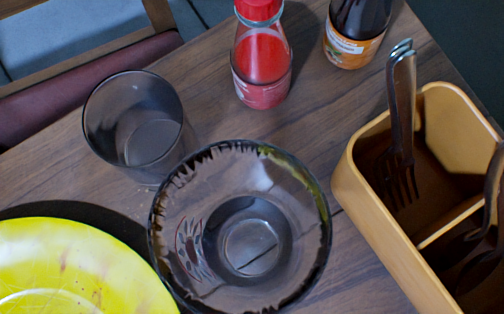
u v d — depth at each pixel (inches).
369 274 18.39
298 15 20.12
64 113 31.65
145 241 18.84
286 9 20.18
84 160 19.42
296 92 19.60
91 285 18.14
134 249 18.81
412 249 14.05
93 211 19.09
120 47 34.02
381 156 16.88
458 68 37.77
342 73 19.67
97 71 32.04
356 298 18.27
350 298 18.28
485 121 14.57
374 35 17.17
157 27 32.62
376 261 18.46
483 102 37.35
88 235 17.91
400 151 17.25
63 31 52.19
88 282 18.14
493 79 34.75
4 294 18.44
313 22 20.05
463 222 18.44
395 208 18.39
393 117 14.47
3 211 19.19
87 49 51.78
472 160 16.41
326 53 19.33
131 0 52.53
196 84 19.78
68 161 19.44
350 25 16.86
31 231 18.04
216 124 19.49
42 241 18.07
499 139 14.48
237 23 20.15
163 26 32.75
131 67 32.01
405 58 12.46
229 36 20.07
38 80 33.82
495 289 18.02
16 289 18.45
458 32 35.30
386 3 16.95
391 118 14.48
